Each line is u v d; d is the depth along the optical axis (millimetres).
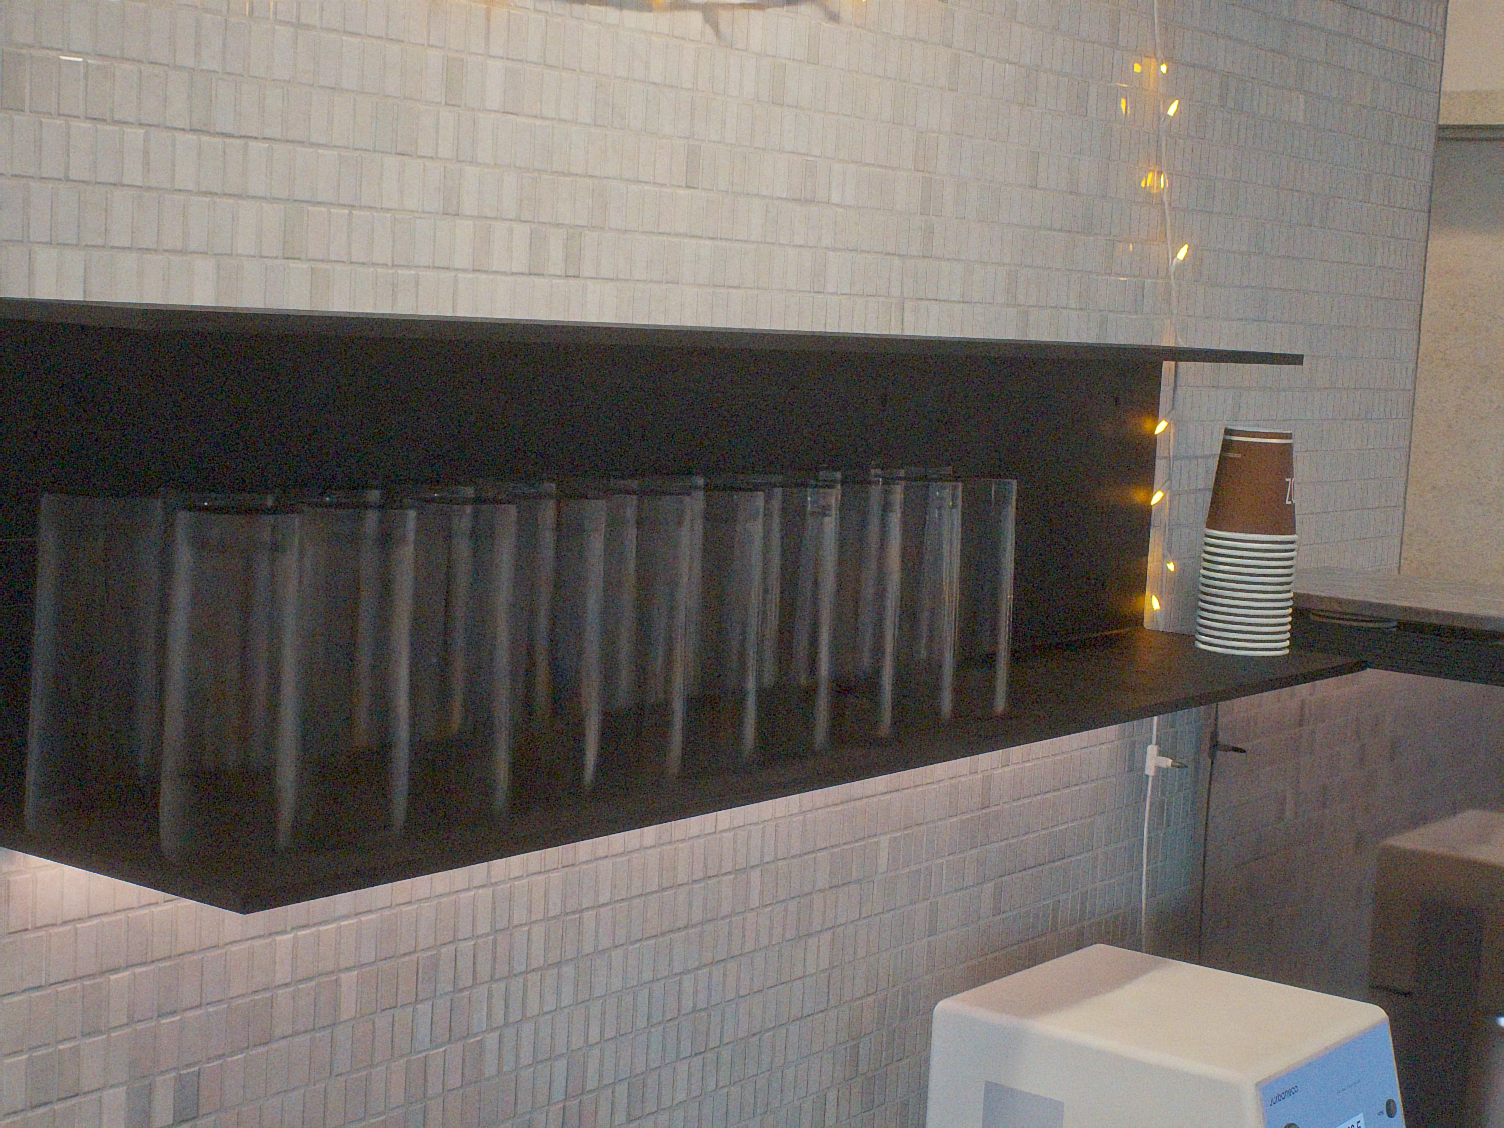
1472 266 3865
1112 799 2240
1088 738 2190
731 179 1686
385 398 1435
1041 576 2078
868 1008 1943
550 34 1524
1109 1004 1839
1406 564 3953
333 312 1337
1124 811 2261
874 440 1852
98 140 1259
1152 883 2324
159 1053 1358
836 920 1893
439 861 1198
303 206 1376
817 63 1752
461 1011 1556
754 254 1717
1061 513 2094
